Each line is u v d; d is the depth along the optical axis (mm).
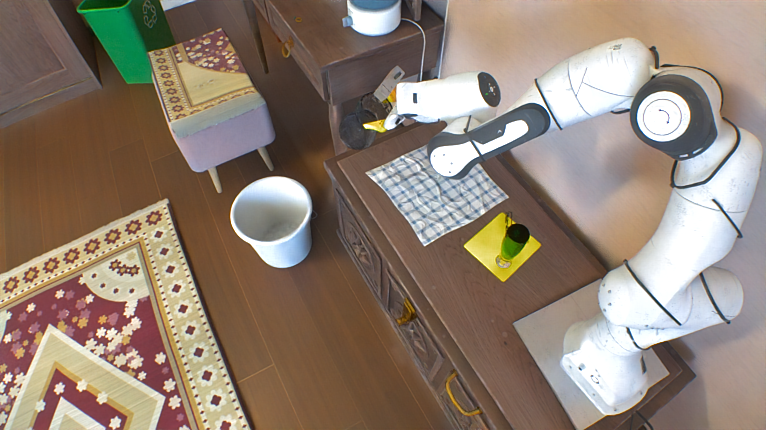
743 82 647
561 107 673
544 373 936
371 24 1250
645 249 663
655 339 732
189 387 1431
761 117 642
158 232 1782
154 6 2188
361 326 1561
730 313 636
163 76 1606
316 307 1604
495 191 1231
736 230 559
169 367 1470
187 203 1875
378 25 1254
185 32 2616
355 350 1512
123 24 1999
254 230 1698
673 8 703
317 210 1848
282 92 2273
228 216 1835
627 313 643
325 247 1747
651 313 634
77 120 2192
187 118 1471
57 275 1669
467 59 1349
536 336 983
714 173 532
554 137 1145
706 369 962
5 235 1786
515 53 1138
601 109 652
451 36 1371
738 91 661
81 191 1921
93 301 1609
